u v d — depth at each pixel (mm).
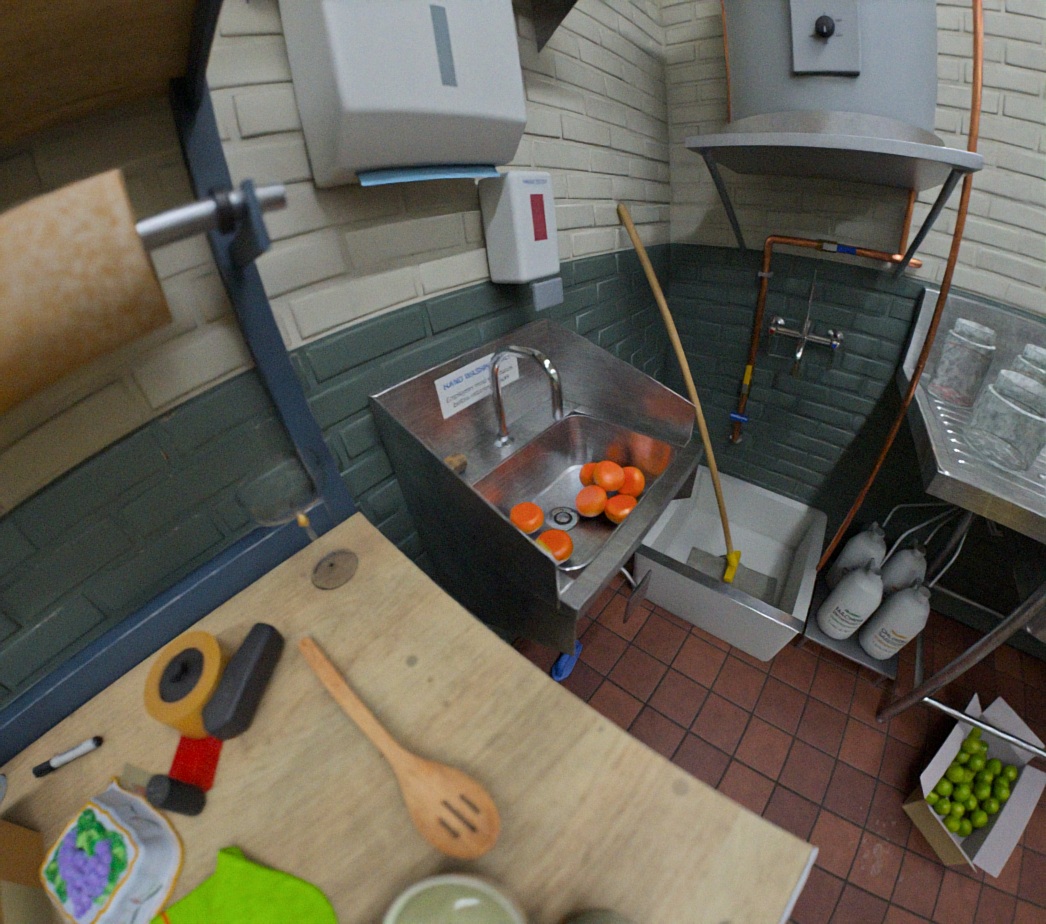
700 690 987
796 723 814
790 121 409
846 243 733
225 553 429
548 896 167
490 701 302
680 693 994
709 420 1391
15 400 127
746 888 142
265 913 142
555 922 151
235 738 271
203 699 258
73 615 288
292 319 425
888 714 680
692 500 1519
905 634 694
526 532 670
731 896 141
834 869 459
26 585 237
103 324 151
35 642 246
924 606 664
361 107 265
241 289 330
